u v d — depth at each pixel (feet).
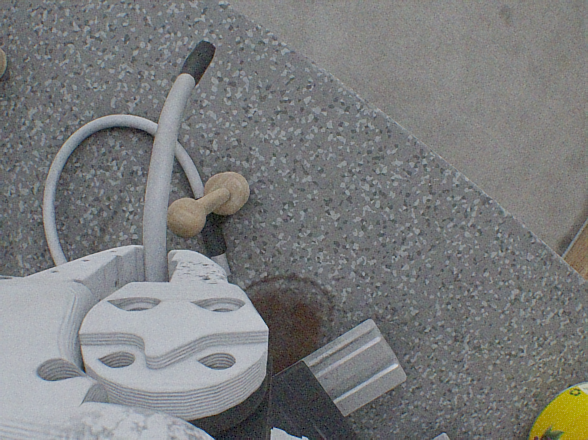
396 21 3.585
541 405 0.868
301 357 0.837
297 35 3.592
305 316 0.826
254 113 0.774
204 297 0.180
